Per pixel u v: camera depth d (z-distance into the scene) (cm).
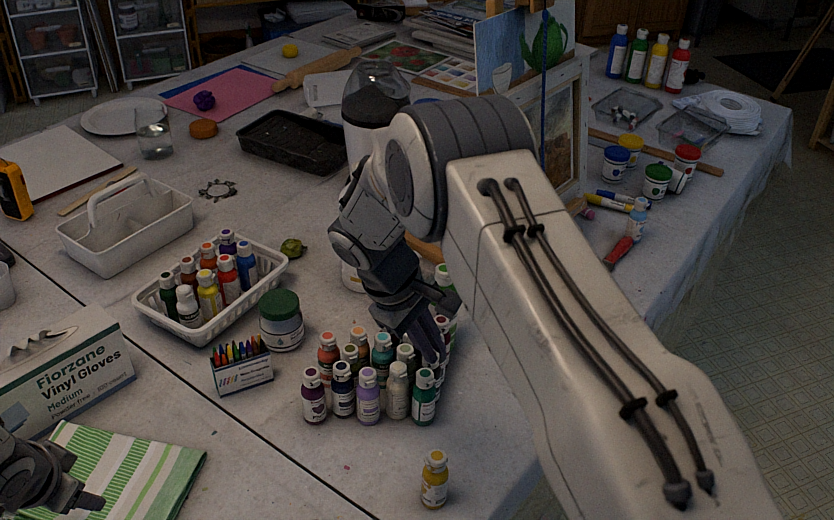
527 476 100.3
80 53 377.3
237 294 123.4
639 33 204.6
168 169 162.2
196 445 100.9
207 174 160.9
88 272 131.2
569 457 32.9
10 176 136.4
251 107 189.5
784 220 289.5
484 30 105.1
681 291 143.7
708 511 29.3
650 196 157.1
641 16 436.3
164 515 89.4
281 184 158.4
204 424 104.0
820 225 287.8
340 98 191.6
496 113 45.1
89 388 103.6
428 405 102.6
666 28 448.8
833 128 331.5
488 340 41.8
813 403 207.8
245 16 399.5
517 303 37.0
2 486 59.1
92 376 103.1
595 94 204.9
